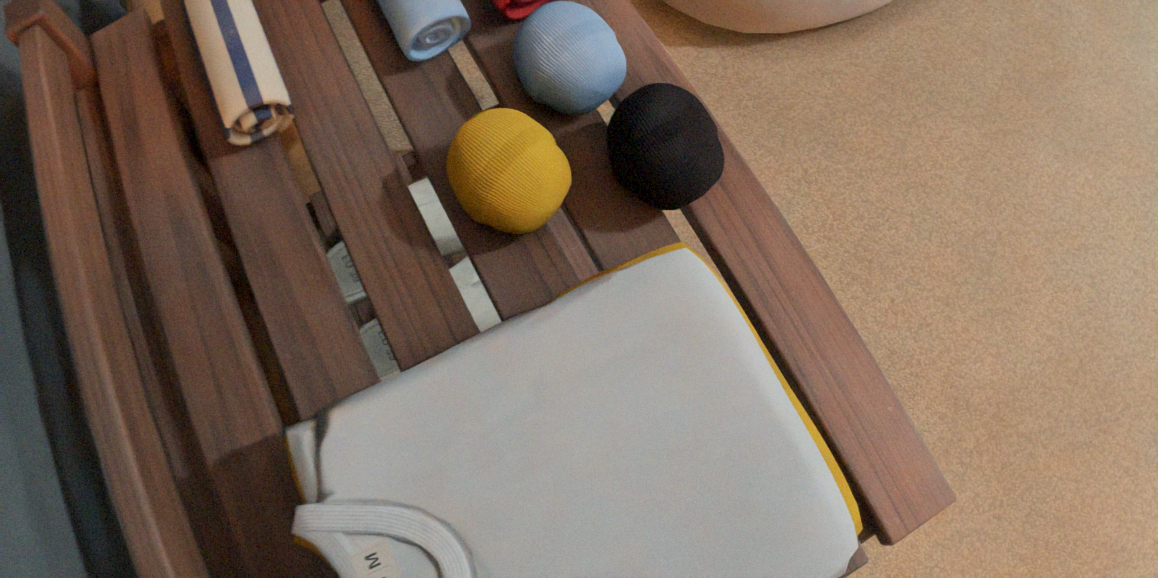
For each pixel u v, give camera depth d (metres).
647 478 0.334
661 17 1.098
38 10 0.433
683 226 0.984
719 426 0.340
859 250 0.968
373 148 0.463
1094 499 0.848
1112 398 0.890
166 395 0.430
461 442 0.341
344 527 0.330
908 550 0.841
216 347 0.423
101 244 0.414
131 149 0.470
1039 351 0.916
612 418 0.343
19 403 0.372
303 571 0.381
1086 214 0.980
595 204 0.446
